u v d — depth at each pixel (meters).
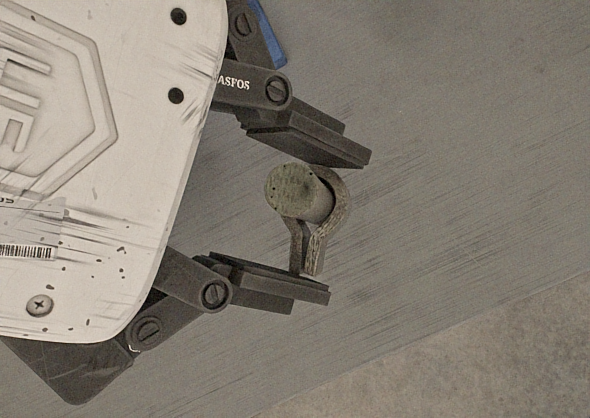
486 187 0.352
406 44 0.364
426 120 0.360
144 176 0.121
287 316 0.376
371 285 0.365
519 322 1.187
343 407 1.260
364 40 0.370
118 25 0.114
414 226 0.360
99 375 0.142
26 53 0.105
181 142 0.125
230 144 0.388
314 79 0.376
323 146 0.168
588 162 0.340
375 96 0.367
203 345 0.388
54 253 0.111
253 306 0.167
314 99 0.376
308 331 0.373
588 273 1.162
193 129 0.127
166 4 0.120
